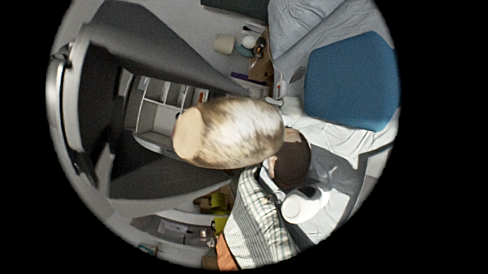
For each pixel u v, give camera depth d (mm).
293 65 376
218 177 58
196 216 1251
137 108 1618
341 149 117
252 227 158
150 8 700
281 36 339
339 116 127
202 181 51
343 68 123
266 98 306
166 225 2623
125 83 1455
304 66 304
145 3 623
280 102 312
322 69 186
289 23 273
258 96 1652
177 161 67
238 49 1008
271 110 50
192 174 56
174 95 1784
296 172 218
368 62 57
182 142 51
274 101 310
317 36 240
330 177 108
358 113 80
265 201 180
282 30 319
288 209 105
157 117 1845
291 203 111
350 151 90
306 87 238
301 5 190
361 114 73
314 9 167
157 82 1723
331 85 155
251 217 196
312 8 169
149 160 57
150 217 1571
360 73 80
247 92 59
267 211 177
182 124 57
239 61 1511
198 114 51
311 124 240
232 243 146
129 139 73
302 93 307
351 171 62
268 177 335
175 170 56
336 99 139
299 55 341
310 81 225
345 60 116
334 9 123
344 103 117
